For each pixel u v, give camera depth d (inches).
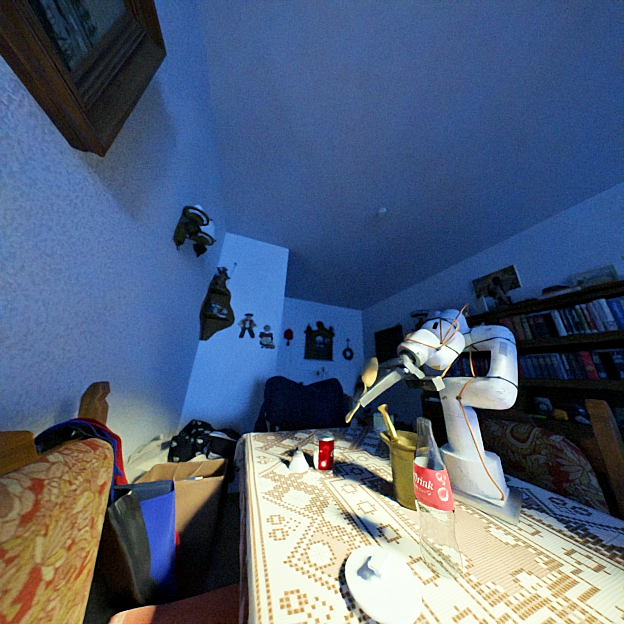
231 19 32.65
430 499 11.79
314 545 12.37
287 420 42.73
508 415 27.60
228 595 16.50
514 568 11.46
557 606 9.60
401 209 68.08
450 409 21.10
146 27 19.39
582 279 59.16
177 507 22.55
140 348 30.41
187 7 28.18
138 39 18.59
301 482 19.40
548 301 57.58
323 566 11.08
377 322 152.59
